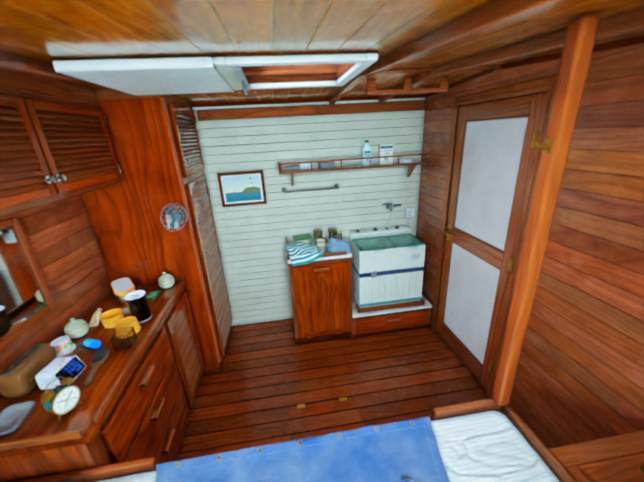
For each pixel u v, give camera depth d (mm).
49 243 1552
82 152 1486
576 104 801
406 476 986
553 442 1592
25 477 1034
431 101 2458
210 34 774
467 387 2175
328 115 2482
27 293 1379
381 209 2840
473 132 1999
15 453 993
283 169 2580
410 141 2656
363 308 2671
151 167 1845
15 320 1306
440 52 1196
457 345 2440
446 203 2369
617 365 1236
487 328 2057
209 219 2443
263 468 1043
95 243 1930
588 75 1235
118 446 1173
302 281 2451
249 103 2359
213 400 2186
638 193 1104
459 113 2111
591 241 1290
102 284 1960
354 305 2803
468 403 1219
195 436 1926
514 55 1089
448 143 2277
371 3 600
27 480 1025
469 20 689
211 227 2484
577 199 1333
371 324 2698
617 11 737
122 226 1941
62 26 654
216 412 2088
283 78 1574
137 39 790
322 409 2066
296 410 2070
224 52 1004
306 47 995
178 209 1955
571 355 1438
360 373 2356
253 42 881
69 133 1393
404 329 2839
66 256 1663
